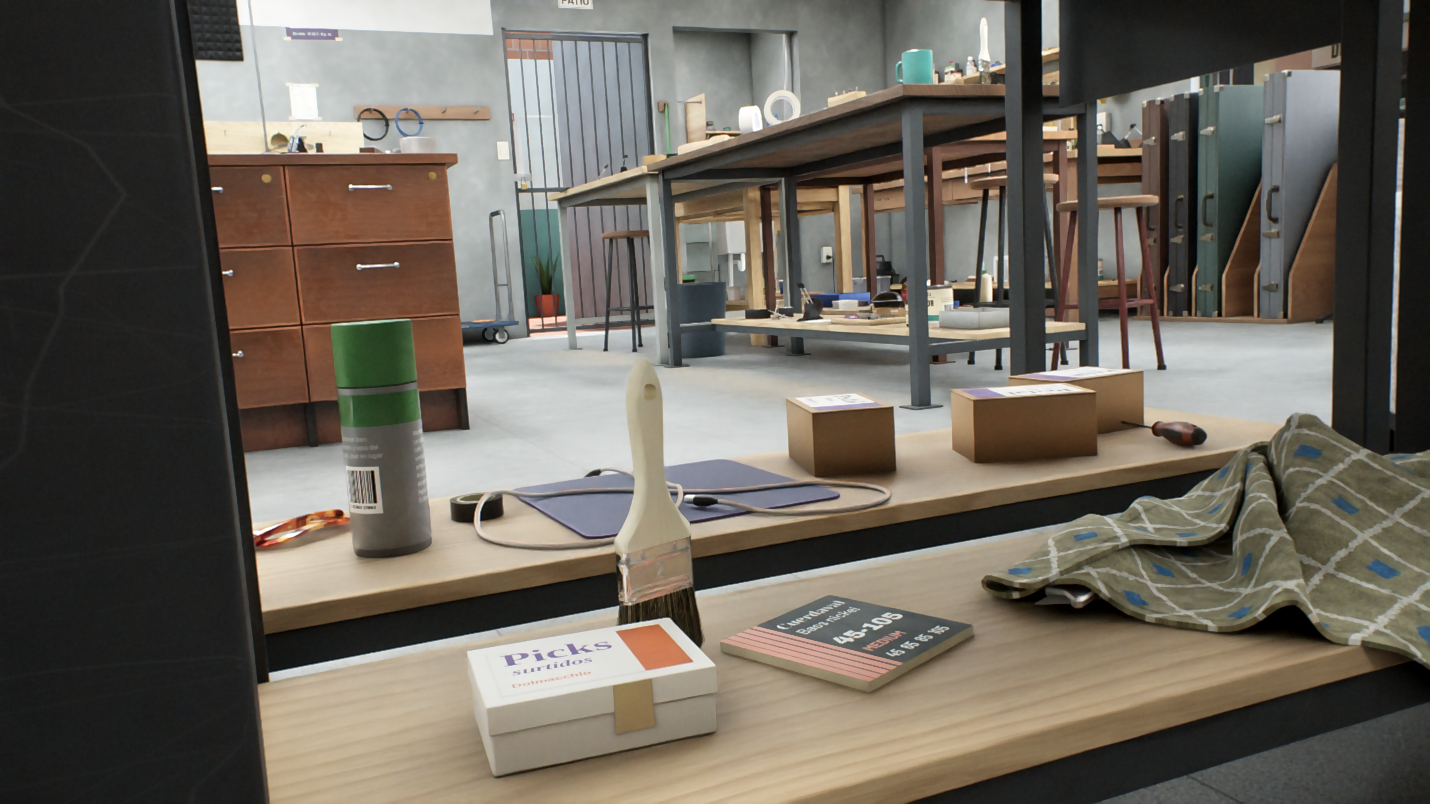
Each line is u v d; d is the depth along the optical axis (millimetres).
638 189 5439
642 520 611
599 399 3574
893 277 8101
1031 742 517
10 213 164
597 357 5349
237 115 6573
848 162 4242
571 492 1116
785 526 953
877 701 561
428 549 936
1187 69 1415
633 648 559
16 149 164
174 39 172
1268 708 585
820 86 8130
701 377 4090
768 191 5265
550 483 1183
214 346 179
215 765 183
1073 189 5725
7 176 163
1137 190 6179
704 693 529
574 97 9293
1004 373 3635
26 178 164
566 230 5899
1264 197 4956
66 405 169
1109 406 1311
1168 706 551
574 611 884
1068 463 1143
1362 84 1142
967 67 7182
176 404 175
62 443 169
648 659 542
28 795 173
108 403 171
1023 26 1598
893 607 709
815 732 529
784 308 4450
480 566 870
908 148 2846
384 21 6854
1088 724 531
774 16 7924
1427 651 609
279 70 6641
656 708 522
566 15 7311
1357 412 1183
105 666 175
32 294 166
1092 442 1176
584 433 2835
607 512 1024
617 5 7446
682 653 547
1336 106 4939
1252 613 626
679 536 629
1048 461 1160
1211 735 570
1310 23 1256
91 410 171
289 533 1030
